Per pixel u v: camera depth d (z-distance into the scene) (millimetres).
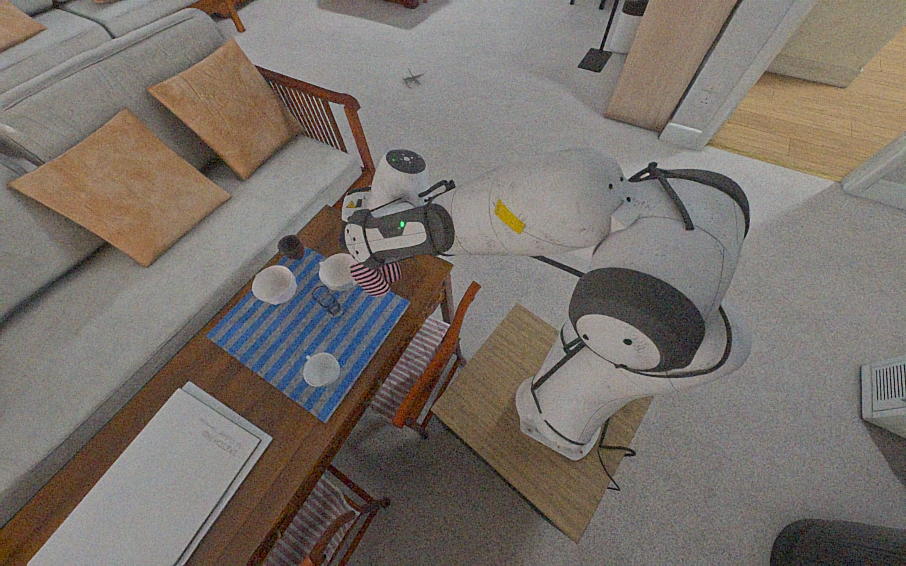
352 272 857
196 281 1230
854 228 1743
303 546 907
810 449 1246
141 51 1206
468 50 2828
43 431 987
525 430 828
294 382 896
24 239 1110
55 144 1105
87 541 725
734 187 292
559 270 1686
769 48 1578
